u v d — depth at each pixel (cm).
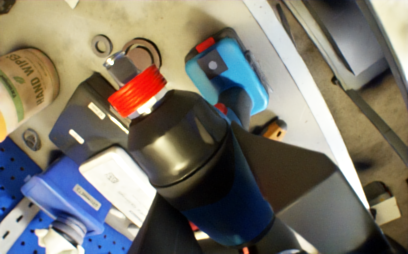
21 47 34.2
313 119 33.3
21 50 31.5
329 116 32.5
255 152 8.1
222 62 25.1
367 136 128.6
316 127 33.9
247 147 8.9
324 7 69.6
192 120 10.3
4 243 36.8
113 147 34.4
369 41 72.2
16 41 33.7
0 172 43.9
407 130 120.5
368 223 5.6
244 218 11.9
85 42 32.1
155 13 28.4
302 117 33.4
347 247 5.9
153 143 9.8
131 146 10.7
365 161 139.3
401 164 135.4
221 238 12.7
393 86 108.0
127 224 61.0
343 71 90.0
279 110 33.4
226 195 11.1
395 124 120.1
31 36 32.7
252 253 20.1
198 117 10.6
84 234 42.5
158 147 9.9
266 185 6.3
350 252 6.1
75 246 38.5
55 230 37.8
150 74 10.2
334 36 74.4
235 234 12.3
